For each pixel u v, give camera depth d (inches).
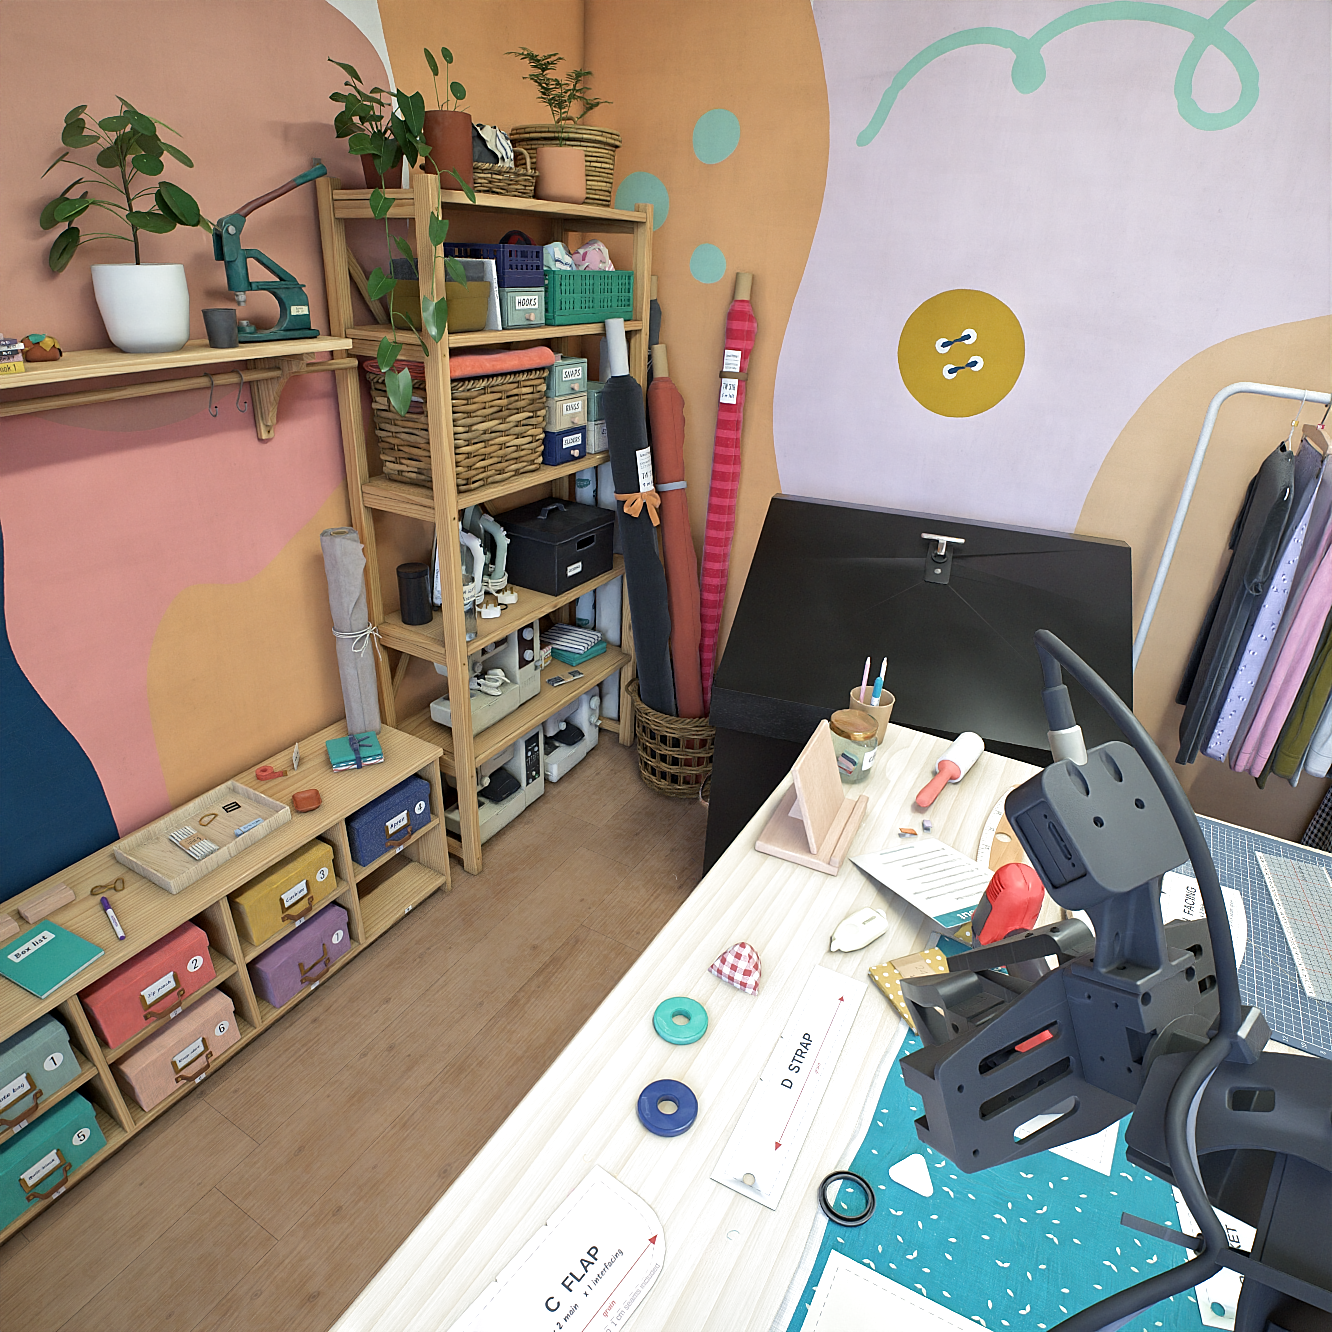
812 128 84.68
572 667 110.27
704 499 108.28
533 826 103.84
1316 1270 7.45
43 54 49.29
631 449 92.14
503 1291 25.31
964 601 78.17
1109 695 9.76
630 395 89.73
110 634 64.60
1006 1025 11.27
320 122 67.87
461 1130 67.17
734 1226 27.61
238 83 60.88
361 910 85.81
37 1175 56.08
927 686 73.58
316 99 66.90
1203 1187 8.48
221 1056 69.08
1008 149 76.85
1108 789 10.87
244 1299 54.39
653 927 89.31
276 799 75.16
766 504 104.18
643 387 98.47
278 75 63.42
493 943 86.03
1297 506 66.74
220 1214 59.48
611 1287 25.60
